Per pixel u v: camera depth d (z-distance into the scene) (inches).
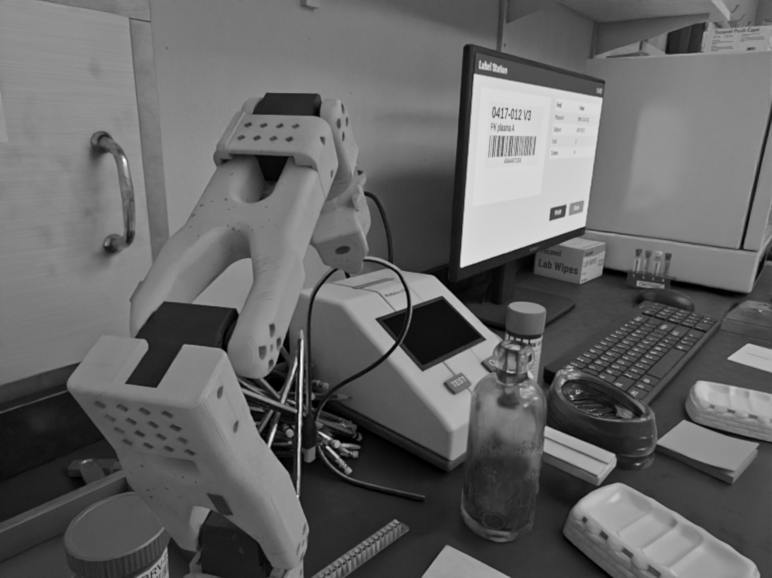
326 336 23.83
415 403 20.86
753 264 43.87
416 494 19.76
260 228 8.92
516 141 33.04
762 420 23.84
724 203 44.28
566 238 43.29
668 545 16.57
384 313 23.40
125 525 13.79
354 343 22.64
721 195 44.31
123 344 7.29
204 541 10.02
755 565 15.62
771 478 21.33
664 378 28.68
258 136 10.01
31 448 20.34
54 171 19.13
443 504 19.27
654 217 47.87
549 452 20.12
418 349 22.39
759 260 44.02
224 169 9.99
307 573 16.12
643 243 48.90
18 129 18.03
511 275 40.51
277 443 20.93
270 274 8.26
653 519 17.66
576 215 43.97
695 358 32.71
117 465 20.45
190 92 23.52
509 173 33.17
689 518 18.95
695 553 16.23
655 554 16.19
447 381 21.45
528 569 16.52
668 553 16.25
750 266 44.01
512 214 34.66
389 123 34.34
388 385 21.71
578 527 17.36
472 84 27.93
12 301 18.92
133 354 7.17
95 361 7.09
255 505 8.16
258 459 8.21
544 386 28.49
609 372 28.51
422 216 39.32
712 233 45.26
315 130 9.96
